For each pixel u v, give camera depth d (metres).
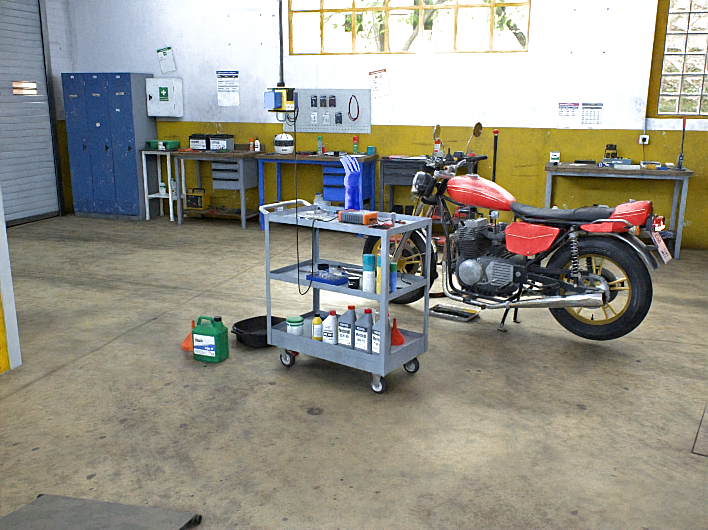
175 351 4.157
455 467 2.866
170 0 8.295
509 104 7.382
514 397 3.545
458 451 2.997
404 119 7.764
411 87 7.658
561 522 2.497
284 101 3.267
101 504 2.531
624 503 2.618
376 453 2.975
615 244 4.105
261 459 2.919
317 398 3.518
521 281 4.412
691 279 5.919
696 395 3.584
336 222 3.660
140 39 8.536
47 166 8.531
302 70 7.995
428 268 3.695
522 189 7.546
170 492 2.671
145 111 8.490
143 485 2.718
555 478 2.788
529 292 4.694
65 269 6.118
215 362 3.973
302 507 2.578
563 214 4.161
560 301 4.174
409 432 3.165
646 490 2.706
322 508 2.573
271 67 8.101
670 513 2.556
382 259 3.335
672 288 5.630
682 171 6.445
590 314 4.930
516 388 3.656
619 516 2.536
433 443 3.065
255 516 2.521
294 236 7.652
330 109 8.000
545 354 4.148
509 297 4.614
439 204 4.746
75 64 8.902
